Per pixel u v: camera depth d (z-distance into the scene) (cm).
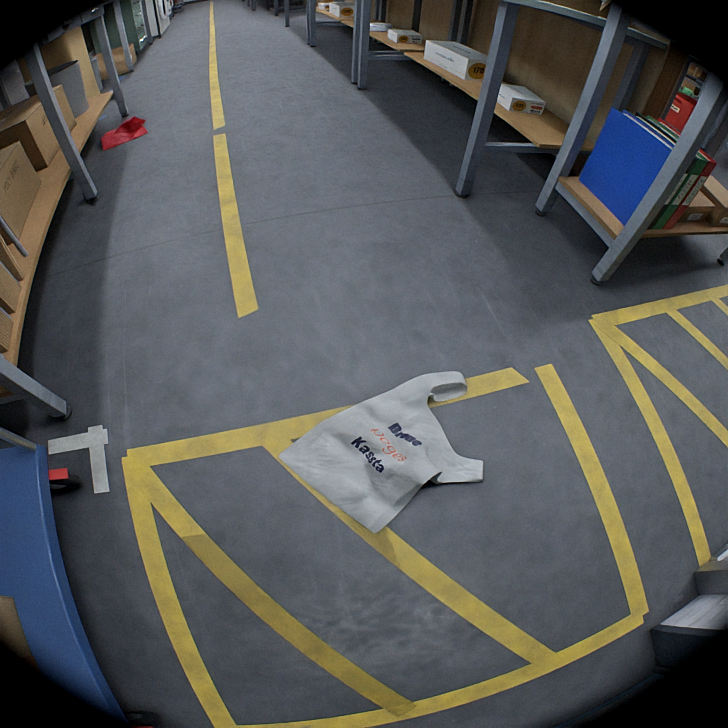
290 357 94.2
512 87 120.3
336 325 98.8
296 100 165.1
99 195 127.0
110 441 82.0
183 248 111.2
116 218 119.3
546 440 85.3
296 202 121.7
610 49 60.2
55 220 120.8
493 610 66.1
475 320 100.7
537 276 109.2
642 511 75.8
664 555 69.4
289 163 133.5
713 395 91.3
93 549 68.9
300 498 78.3
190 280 105.1
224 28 293.7
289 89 173.8
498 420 87.6
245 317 99.4
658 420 87.5
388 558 72.3
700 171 73.0
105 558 68.2
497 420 87.6
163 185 128.0
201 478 79.3
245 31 274.3
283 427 85.7
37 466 61.8
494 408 89.0
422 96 171.7
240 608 65.7
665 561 68.6
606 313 103.7
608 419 87.8
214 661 58.5
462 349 96.4
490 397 90.4
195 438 83.6
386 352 95.5
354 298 102.9
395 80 183.9
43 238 89.7
